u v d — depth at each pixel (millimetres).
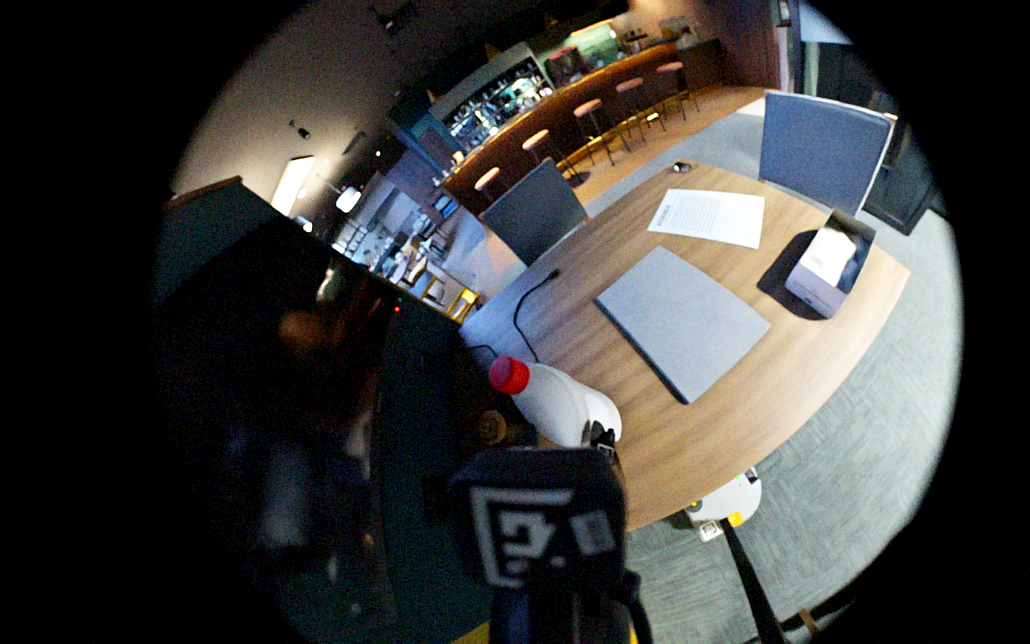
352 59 818
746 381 284
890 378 310
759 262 342
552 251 736
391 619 107
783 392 238
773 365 265
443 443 527
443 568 269
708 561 483
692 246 452
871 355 408
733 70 1609
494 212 850
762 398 256
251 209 250
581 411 239
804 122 268
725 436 267
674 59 1723
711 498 543
